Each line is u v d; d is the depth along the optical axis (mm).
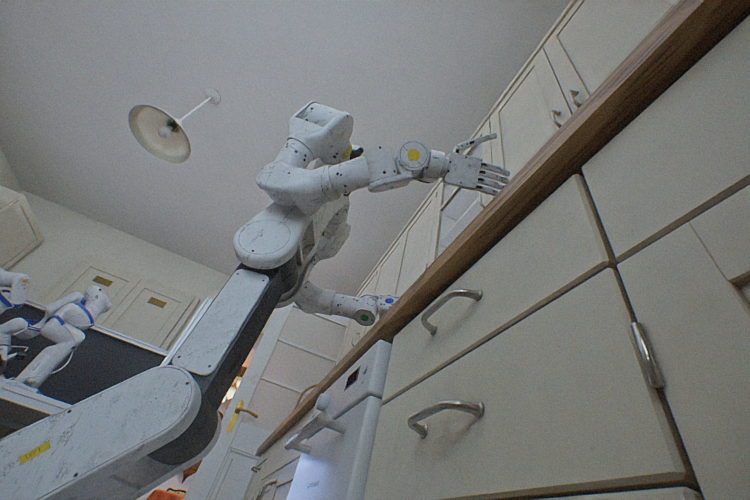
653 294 233
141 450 563
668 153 271
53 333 1669
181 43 2018
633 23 866
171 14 1916
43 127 2722
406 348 601
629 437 209
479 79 1816
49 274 3015
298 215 940
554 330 302
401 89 1937
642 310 235
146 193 3014
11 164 3127
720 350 186
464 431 356
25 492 507
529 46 1668
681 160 258
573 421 247
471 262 521
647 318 230
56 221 3306
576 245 322
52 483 516
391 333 712
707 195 228
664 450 189
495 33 1660
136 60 2154
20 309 2608
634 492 196
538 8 1560
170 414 590
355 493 512
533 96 1247
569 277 312
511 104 1420
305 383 2381
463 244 503
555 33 1309
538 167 398
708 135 246
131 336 2885
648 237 256
